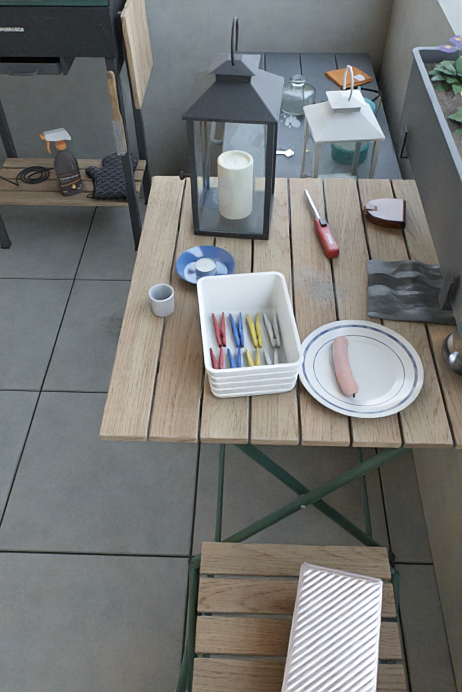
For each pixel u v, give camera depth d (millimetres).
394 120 2009
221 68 1004
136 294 1103
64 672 1341
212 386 924
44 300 2117
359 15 2103
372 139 1389
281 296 1014
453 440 906
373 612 875
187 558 1509
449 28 1461
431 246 1189
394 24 2038
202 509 1596
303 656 837
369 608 878
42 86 2330
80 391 1859
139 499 1615
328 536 1545
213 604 996
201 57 2228
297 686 812
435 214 945
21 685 1324
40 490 1634
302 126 1824
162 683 1326
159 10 2112
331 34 2153
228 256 1143
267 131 1028
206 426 913
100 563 1502
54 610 1428
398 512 1588
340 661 832
